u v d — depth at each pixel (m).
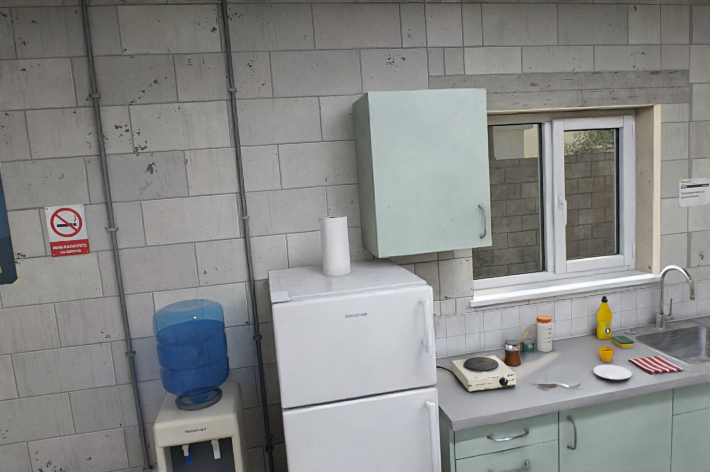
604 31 2.387
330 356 1.613
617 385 1.964
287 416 1.607
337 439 1.652
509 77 2.313
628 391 1.932
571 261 2.673
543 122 2.577
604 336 2.464
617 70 2.427
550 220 2.639
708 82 2.546
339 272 1.910
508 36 2.289
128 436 2.147
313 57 2.121
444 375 2.190
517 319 2.459
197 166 2.076
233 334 2.189
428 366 1.689
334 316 1.600
